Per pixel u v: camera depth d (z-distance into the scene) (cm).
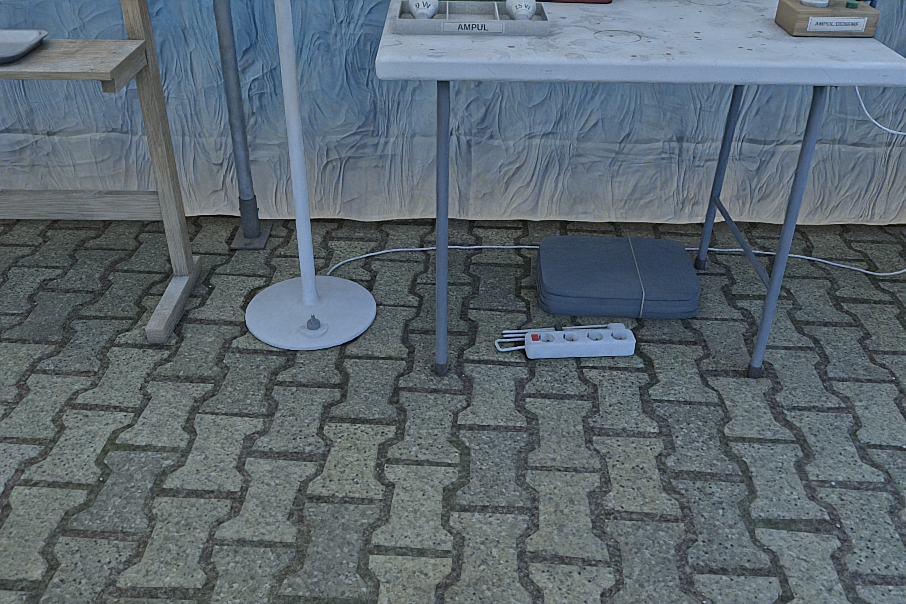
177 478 160.2
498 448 168.6
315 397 181.4
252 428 172.6
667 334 203.6
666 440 171.6
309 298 204.7
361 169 238.1
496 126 230.9
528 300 216.3
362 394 182.5
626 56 146.3
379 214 246.0
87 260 230.2
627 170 238.1
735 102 202.2
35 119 230.3
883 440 172.2
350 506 154.8
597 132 232.4
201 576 140.8
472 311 211.2
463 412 177.8
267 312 204.9
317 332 197.6
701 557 145.8
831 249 241.4
